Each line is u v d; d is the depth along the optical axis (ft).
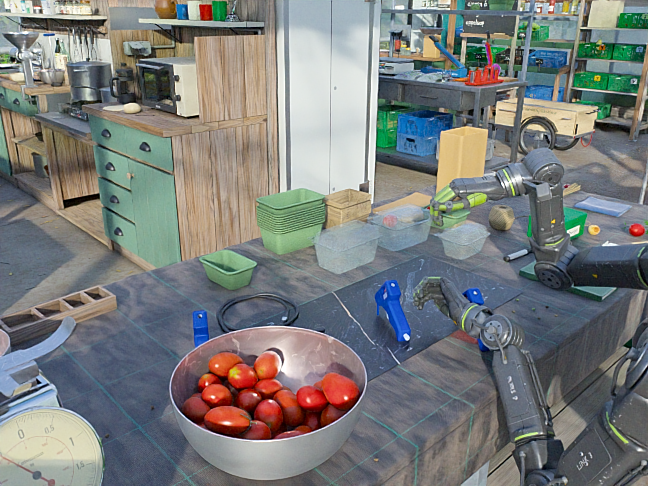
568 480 2.906
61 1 14.486
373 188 12.701
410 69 17.097
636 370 2.423
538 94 26.202
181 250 9.876
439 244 5.777
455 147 6.859
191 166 9.544
